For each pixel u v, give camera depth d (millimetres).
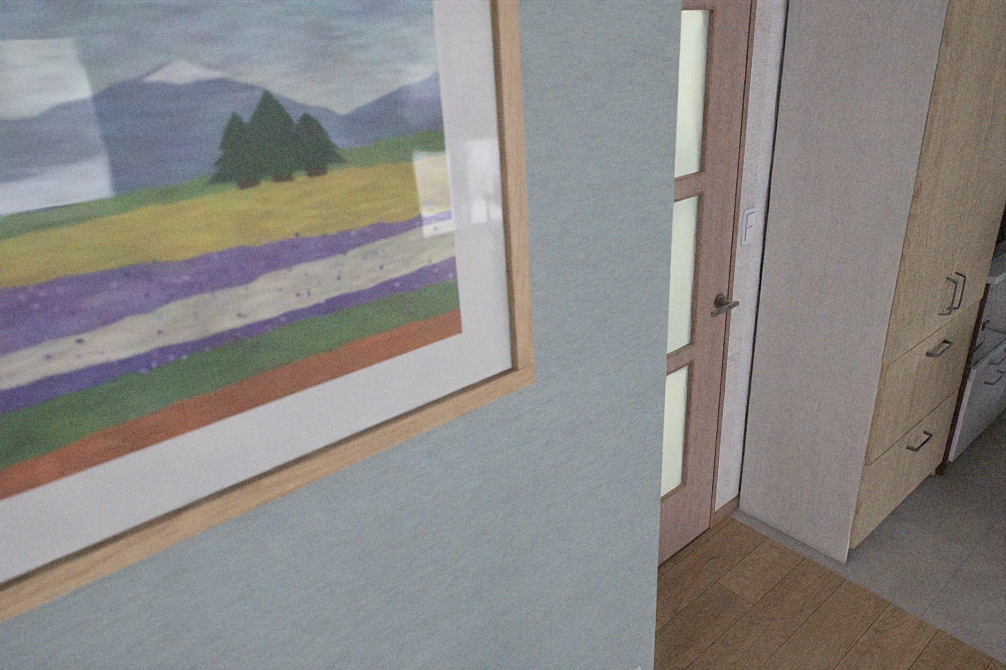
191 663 694
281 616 749
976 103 1984
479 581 949
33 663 594
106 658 635
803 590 2359
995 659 2067
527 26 740
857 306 2138
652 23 860
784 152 2172
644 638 1311
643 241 971
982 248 2403
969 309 2510
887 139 1926
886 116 1911
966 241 2271
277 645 757
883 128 1926
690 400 2309
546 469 974
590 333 953
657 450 1151
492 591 973
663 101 915
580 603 1131
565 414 967
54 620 595
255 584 716
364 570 808
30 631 585
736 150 2076
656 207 968
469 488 884
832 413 2316
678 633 2222
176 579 658
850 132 1998
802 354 2337
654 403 1105
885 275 2043
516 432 911
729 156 2061
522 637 1052
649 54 873
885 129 1923
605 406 1023
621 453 1085
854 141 1997
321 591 775
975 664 2055
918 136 1863
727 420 2536
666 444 2320
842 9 1916
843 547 2441
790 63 2073
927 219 1992
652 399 1098
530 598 1037
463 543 906
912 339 2200
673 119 938
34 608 582
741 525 2682
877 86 1905
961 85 1877
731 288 2276
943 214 2064
